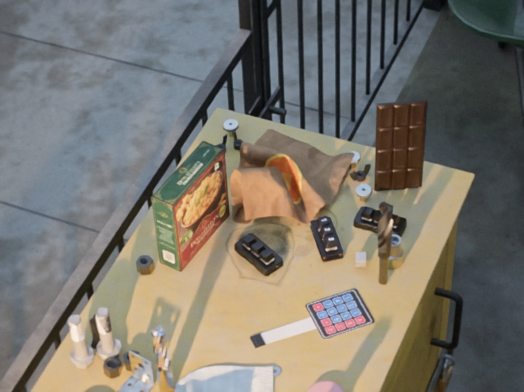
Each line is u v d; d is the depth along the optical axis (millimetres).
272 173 1950
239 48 2412
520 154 3398
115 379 1775
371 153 2064
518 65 3207
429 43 3724
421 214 1969
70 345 1818
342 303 1853
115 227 2109
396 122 1906
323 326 1826
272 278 1892
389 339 1807
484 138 3444
